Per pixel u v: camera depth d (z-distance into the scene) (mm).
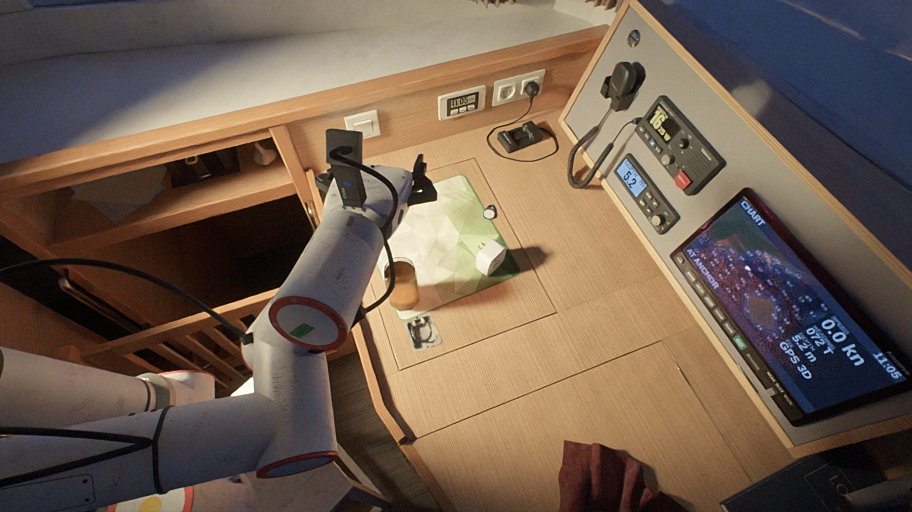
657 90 1012
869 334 726
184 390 764
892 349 704
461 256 1133
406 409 946
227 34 1212
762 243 848
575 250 1150
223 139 1069
